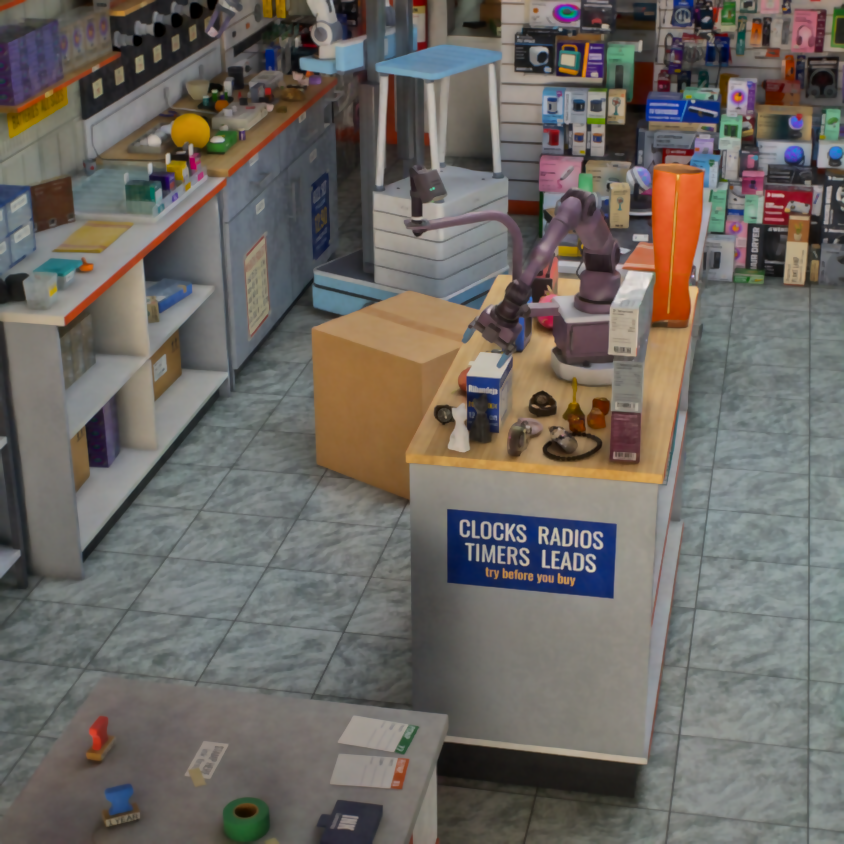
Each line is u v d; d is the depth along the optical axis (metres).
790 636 4.893
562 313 4.258
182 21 6.821
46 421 5.008
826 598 5.093
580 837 4.053
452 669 4.120
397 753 2.809
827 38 9.100
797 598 5.094
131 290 5.601
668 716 4.521
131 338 5.675
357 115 9.508
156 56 6.892
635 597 3.936
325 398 5.828
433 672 4.134
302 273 7.360
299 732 2.866
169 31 7.017
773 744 4.401
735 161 7.776
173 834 2.616
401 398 5.575
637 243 6.278
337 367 5.735
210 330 6.431
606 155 8.215
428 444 3.948
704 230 6.423
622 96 8.083
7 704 4.587
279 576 5.232
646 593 3.926
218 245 6.280
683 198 4.467
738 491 5.761
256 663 4.772
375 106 6.875
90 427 5.649
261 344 7.036
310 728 2.877
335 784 2.730
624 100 8.089
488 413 3.990
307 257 7.420
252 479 5.864
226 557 5.346
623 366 3.761
